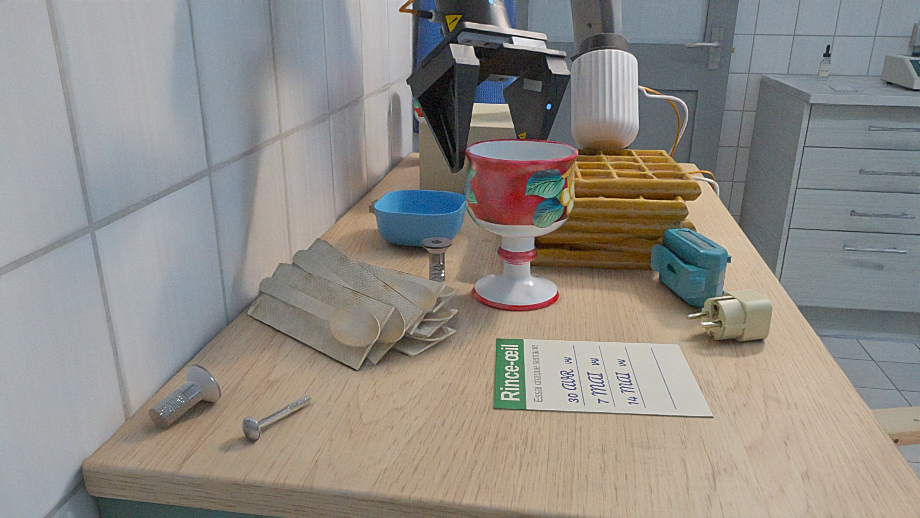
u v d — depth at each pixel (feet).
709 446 1.456
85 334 1.406
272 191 2.272
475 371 1.739
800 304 8.317
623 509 1.275
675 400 1.614
